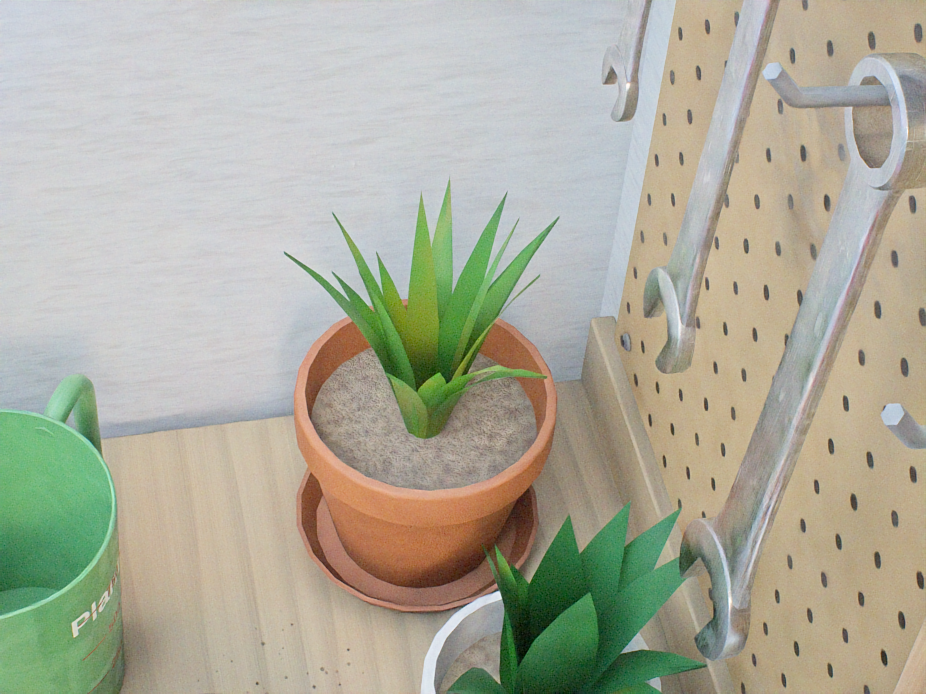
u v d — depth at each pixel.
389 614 0.921
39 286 0.922
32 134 0.846
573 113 0.912
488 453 0.884
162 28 0.817
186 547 0.939
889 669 0.625
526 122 0.910
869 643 0.641
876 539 0.626
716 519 0.633
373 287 0.831
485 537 0.900
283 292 0.965
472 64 0.874
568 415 1.013
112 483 0.795
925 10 0.539
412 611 0.911
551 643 0.726
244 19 0.824
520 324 1.026
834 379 0.648
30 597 0.906
